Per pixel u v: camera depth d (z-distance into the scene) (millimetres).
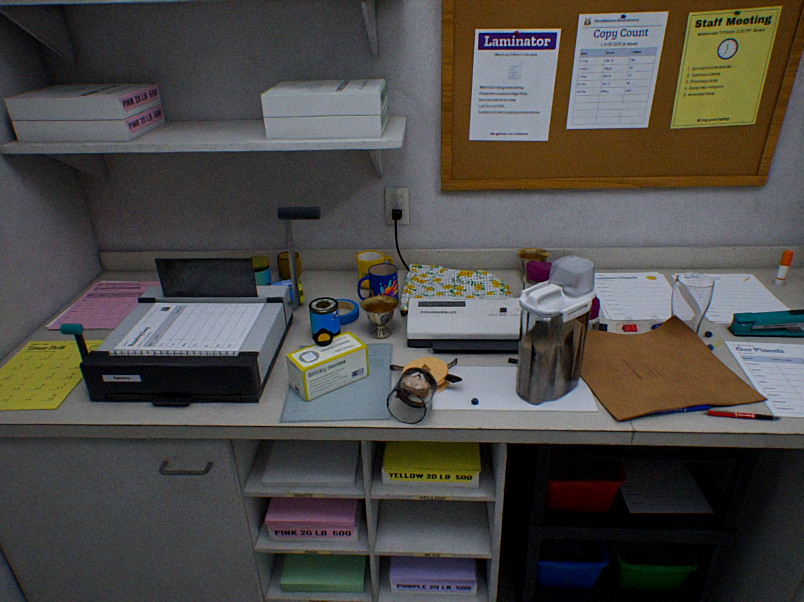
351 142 1406
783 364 1343
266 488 1364
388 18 1539
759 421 1180
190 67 1624
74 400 1310
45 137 1476
